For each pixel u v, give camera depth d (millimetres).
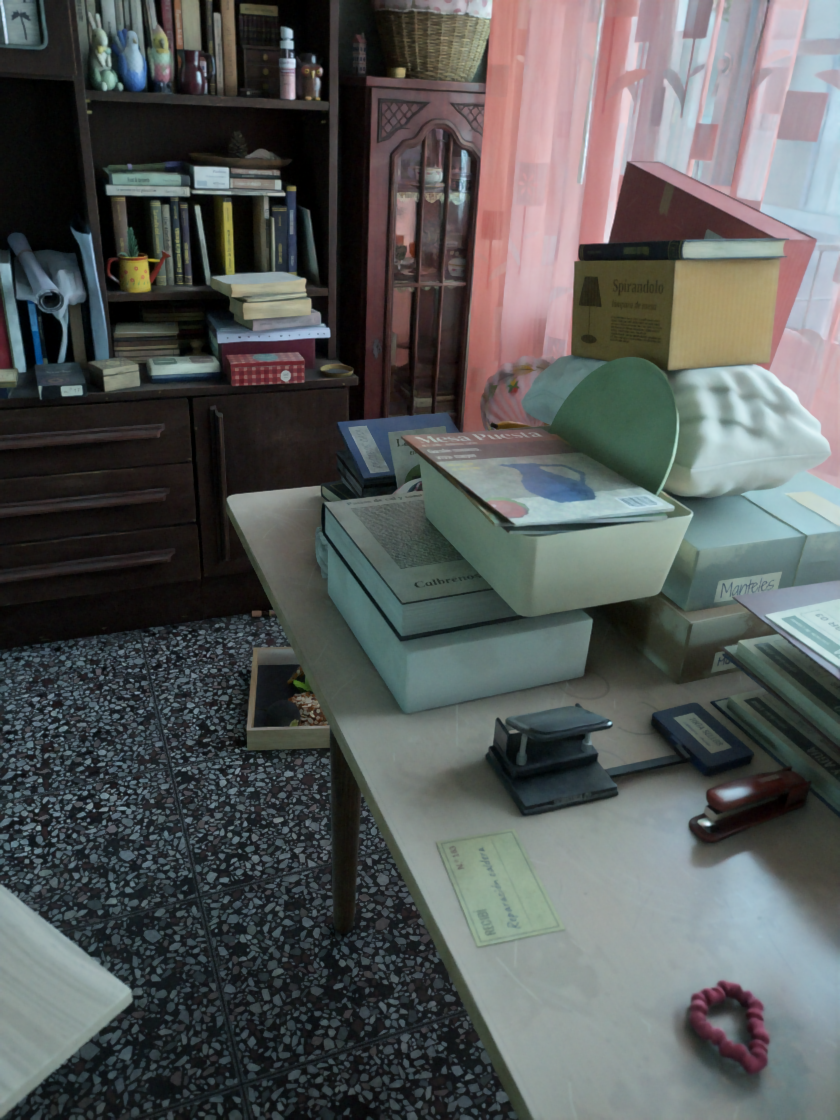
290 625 1265
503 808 962
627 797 986
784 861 914
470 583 1102
